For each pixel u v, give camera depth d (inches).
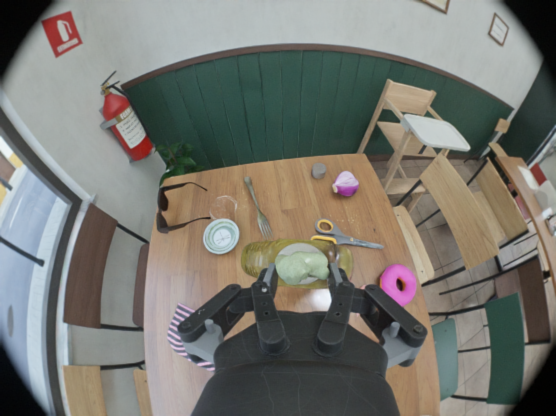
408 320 3.04
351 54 31.80
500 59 20.48
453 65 29.58
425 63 31.02
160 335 13.89
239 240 19.04
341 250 7.54
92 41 15.56
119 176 31.37
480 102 37.87
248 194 21.94
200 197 22.01
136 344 25.94
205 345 3.15
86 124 20.67
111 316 22.41
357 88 39.64
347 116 47.25
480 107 39.73
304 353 2.76
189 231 19.70
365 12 22.99
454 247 45.54
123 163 32.73
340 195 21.46
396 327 2.96
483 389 18.21
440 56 28.45
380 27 25.53
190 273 17.28
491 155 60.49
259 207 20.98
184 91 34.79
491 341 12.18
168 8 18.43
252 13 23.42
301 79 37.19
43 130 11.59
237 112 42.62
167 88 32.91
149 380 11.22
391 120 48.67
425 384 9.97
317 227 18.99
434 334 20.80
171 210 21.21
